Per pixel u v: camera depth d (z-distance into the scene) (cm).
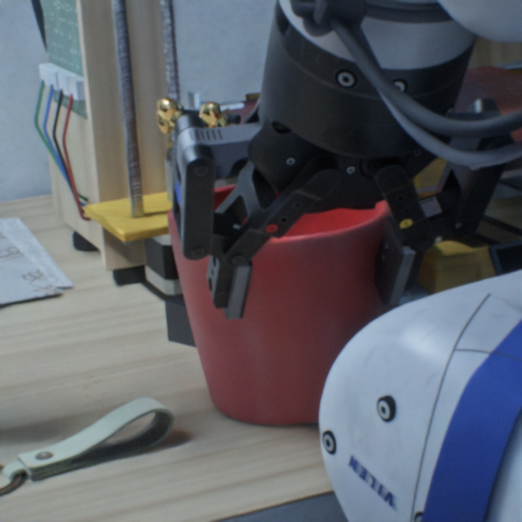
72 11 88.8
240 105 88.0
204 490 61.7
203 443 66.4
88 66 85.4
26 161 115.1
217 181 56.3
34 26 112.7
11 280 91.0
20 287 89.5
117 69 86.2
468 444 37.5
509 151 43.3
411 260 63.0
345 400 42.6
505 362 38.8
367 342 42.4
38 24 105.7
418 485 39.8
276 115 54.4
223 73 119.9
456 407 37.8
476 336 40.0
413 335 40.9
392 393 40.7
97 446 64.8
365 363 42.0
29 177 115.5
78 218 97.4
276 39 52.9
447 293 43.1
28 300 88.5
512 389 37.7
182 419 69.2
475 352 39.4
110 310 85.6
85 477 63.7
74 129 94.4
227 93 120.5
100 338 81.0
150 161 88.4
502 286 42.9
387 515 41.3
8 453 66.7
